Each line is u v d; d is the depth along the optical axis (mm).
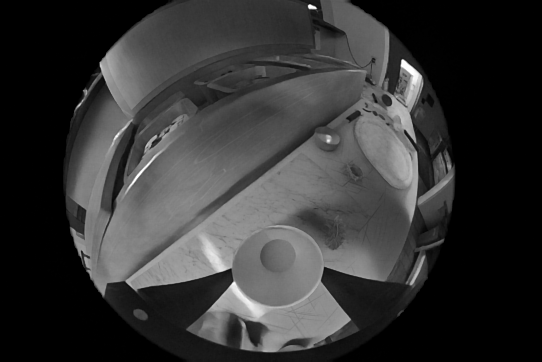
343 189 216
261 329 103
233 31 188
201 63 235
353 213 189
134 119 224
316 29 421
